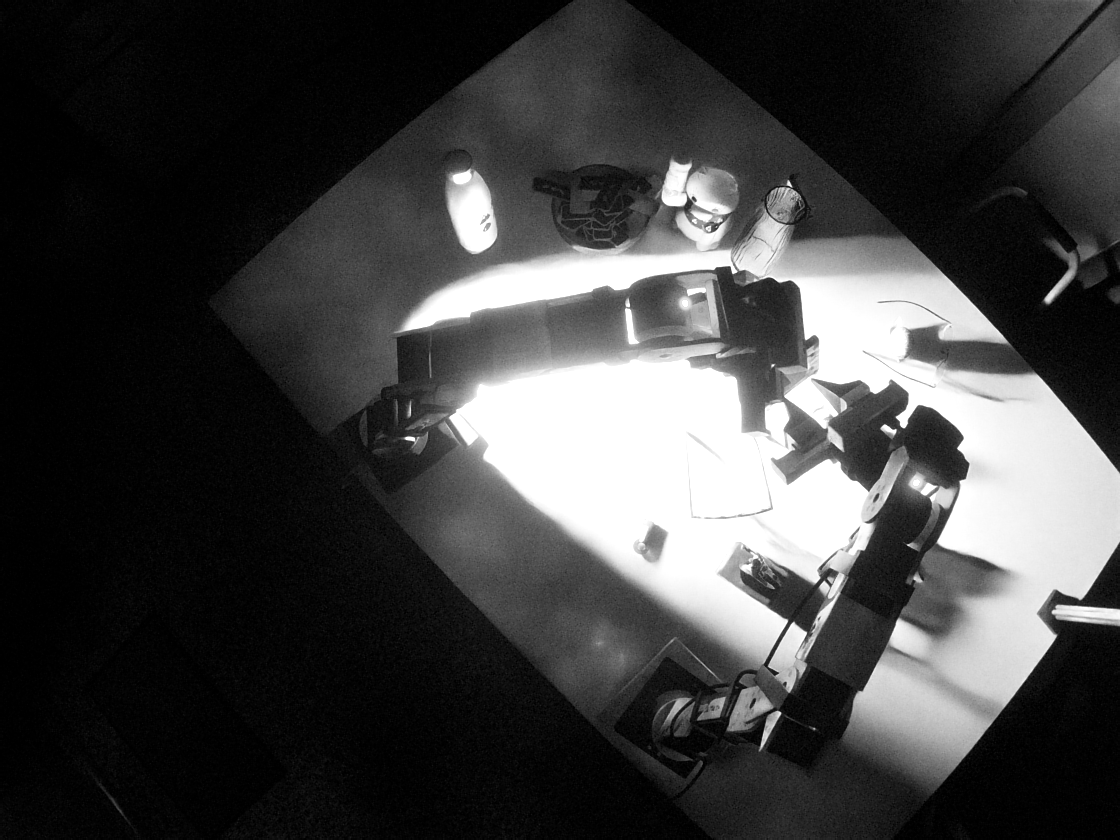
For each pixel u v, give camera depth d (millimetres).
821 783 1028
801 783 1029
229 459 2030
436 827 1849
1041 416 1134
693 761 938
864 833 1012
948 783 1865
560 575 1087
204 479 2019
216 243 2153
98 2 1396
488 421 1128
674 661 1043
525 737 1899
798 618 1075
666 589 1083
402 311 1160
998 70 1088
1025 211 1261
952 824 1154
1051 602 1065
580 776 1879
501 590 1082
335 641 1941
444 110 1228
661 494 1109
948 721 1043
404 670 1929
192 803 1835
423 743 1893
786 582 1085
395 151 1213
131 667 1905
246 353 1150
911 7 1138
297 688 1916
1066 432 1129
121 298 2121
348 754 1884
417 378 684
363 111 2237
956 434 666
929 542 631
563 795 1869
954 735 1039
